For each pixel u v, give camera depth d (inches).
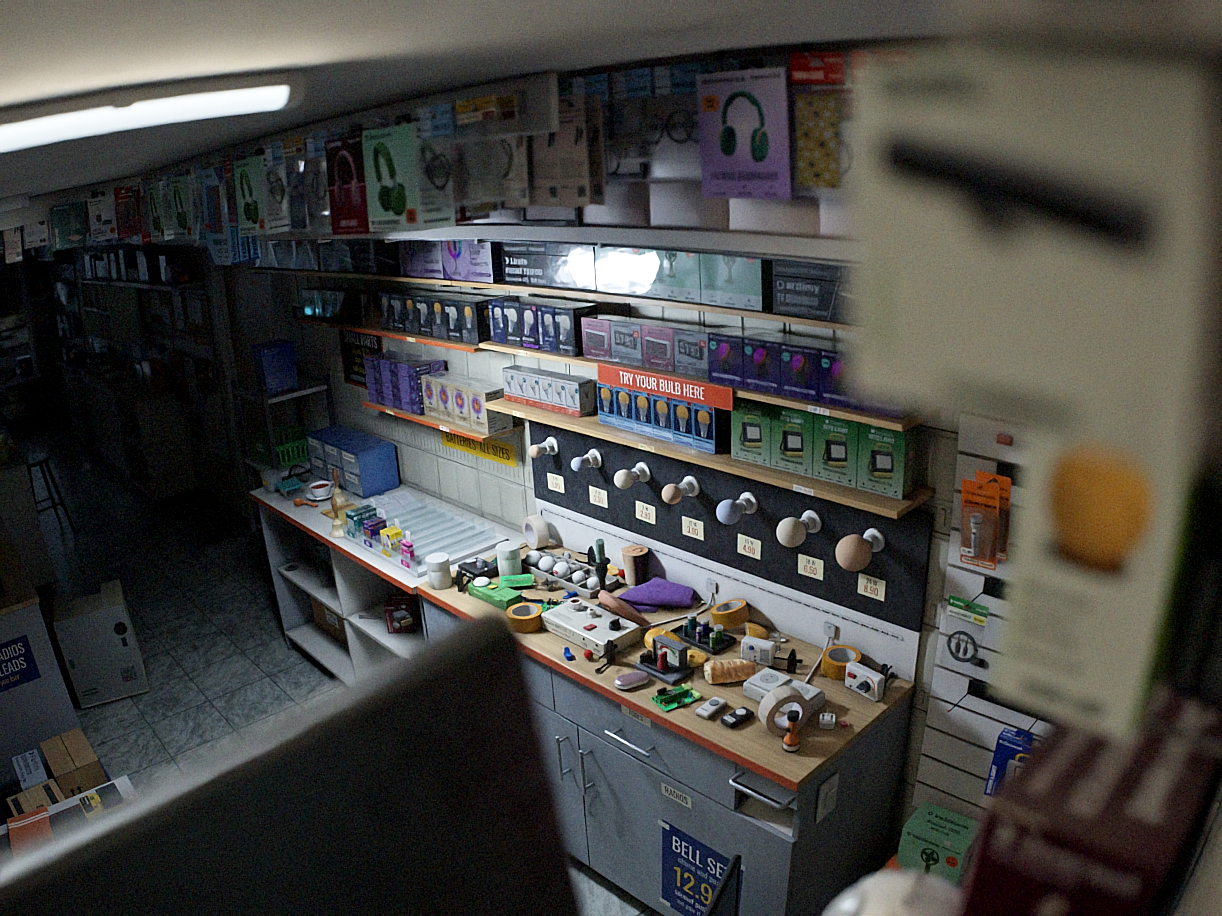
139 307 273.31
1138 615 13.32
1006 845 15.41
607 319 105.48
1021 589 14.98
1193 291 6.46
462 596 119.99
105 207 109.70
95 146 56.38
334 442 162.88
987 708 87.60
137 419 274.46
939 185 8.17
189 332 237.35
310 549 171.89
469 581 123.36
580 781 108.75
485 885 15.00
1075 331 7.53
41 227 108.94
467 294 133.92
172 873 10.61
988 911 16.06
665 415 103.42
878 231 8.90
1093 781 15.56
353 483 164.22
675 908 102.25
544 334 113.01
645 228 70.65
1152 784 15.11
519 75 53.42
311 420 187.50
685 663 99.54
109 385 269.37
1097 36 5.95
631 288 99.30
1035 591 14.78
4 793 119.48
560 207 76.93
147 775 137.26
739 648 104.07
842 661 99.29
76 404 320.84
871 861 100.81
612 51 43.67
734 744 86.95
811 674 97.22
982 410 8.55
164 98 34.01
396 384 143.42
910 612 92.11
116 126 33.58
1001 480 78.09
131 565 220.18
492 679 14.86
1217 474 13.49
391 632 146.45
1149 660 13.34
